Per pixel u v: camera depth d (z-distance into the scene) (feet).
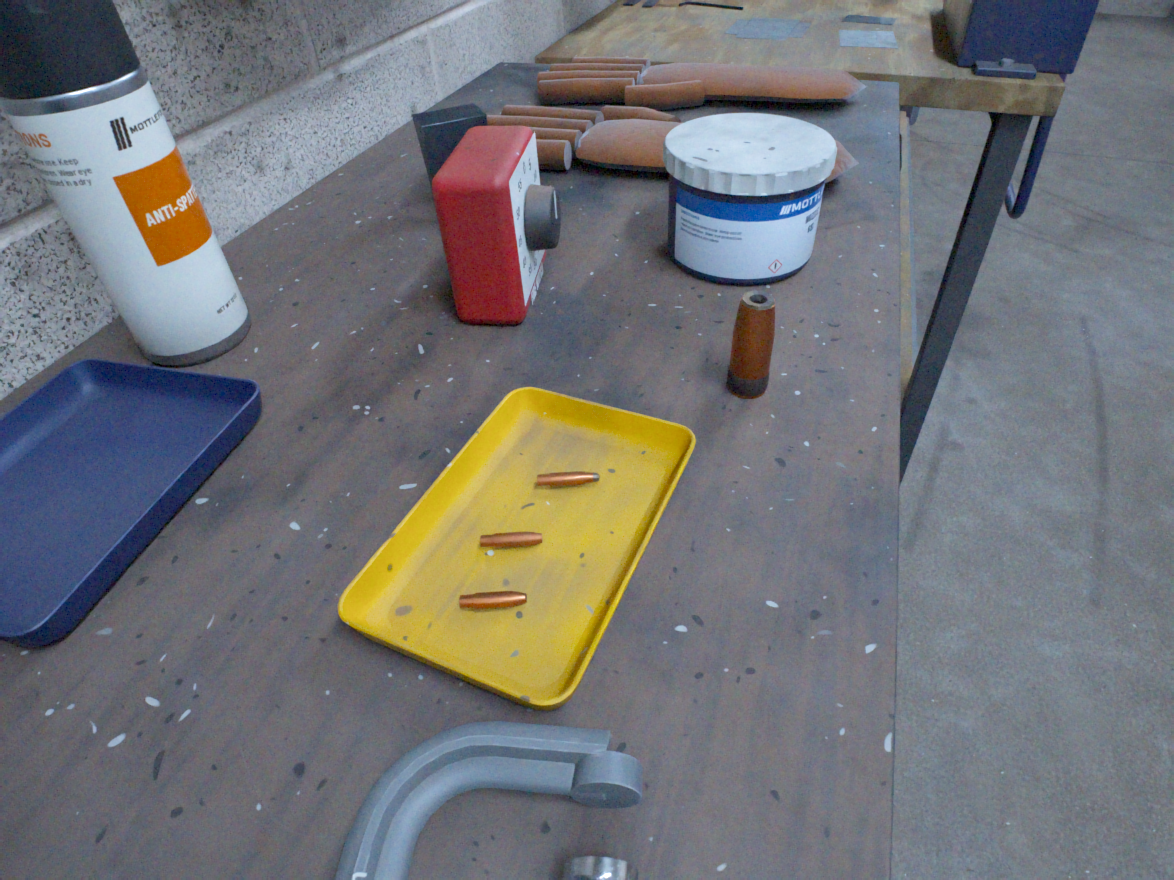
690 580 0.922
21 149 1.274
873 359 1.264
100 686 0.836
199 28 1.586
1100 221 7.905
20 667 0.859
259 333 1.417
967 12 2.802
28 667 0.859
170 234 1.187
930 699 3.780
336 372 1.303
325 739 0.779
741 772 0.734
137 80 1.075
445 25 2.550
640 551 0.888
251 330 1.427
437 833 0.701
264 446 1.156
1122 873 3.097
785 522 0.988
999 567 4.406
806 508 1.006
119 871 0.681
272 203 1.915
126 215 1.127
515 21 3.065
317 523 1.023
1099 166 9.093
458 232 1.251
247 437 1.175
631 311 1.417
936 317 3.521
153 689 0.831
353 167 2.086
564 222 1.736
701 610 0.886
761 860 0.671
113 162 1.076
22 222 1.310
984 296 6.790
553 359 1.304
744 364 1.148
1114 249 7.406
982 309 6.619
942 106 2.830
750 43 3.250
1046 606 4.176
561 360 1.301
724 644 0.849
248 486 1.087
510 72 2.795
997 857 3.184
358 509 1.041
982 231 3.169
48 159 1.051
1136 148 9.538
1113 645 3.958
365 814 0.670
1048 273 7.075
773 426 1.140
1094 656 3.914
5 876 0.678
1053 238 7.632
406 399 1.233
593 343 1.338
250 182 1.826
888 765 0.732
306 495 1.067
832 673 0.814
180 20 1.536
